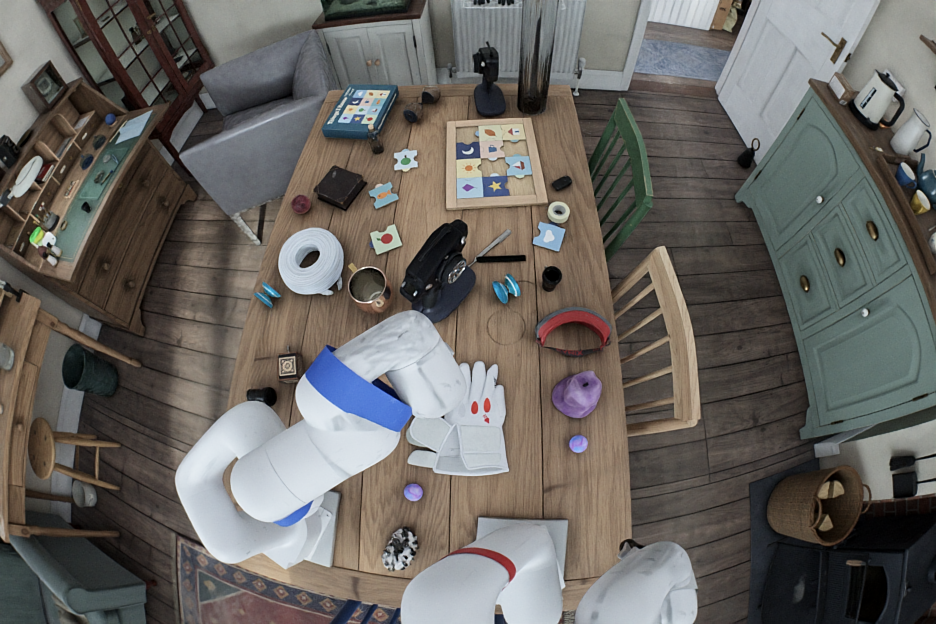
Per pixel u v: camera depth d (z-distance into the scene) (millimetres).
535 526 368
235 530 336
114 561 629
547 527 545
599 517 560
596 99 2395
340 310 824
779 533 896
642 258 1716
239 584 827
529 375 738
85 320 1335
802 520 745
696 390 583
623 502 573
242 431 353
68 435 870
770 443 1154
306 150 1125
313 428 309
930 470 444
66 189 1080
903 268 760
